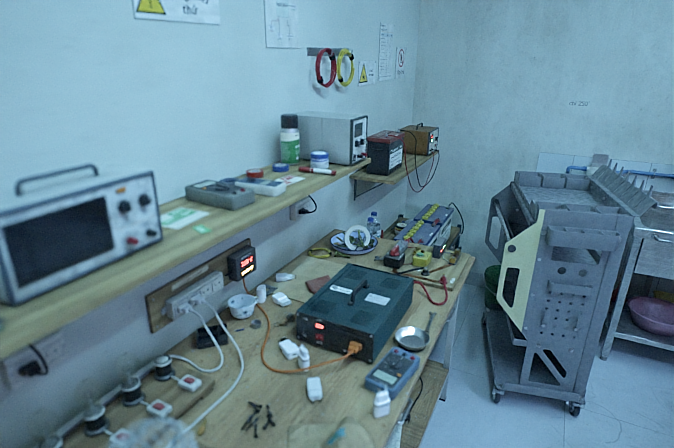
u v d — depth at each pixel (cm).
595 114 258.3
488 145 291.2
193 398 109.6
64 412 104.9
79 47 93.0
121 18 100.4
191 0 117.0
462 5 271.6
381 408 107.1
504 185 294.8
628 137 254.6
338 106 204.7
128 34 102.6
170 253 88.0
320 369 124.4
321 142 157.9
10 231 66.0
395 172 235.2
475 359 248.9
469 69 281.5
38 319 66.1
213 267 142.4
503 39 267.4
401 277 154.0
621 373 239.2
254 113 149.8
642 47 238.6
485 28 269.9
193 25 119.5
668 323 248.7
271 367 124.9
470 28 273.7
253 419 107.3
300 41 167.1
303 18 166.2
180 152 123.2
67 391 104.6
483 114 286.4
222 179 131.0
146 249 89.6
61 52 89.9
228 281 150.8
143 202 85.6
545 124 271.9
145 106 110.2
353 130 151.2
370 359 125.5
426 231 242.5
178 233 97.6
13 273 67.5
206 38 124.5
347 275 154.9
